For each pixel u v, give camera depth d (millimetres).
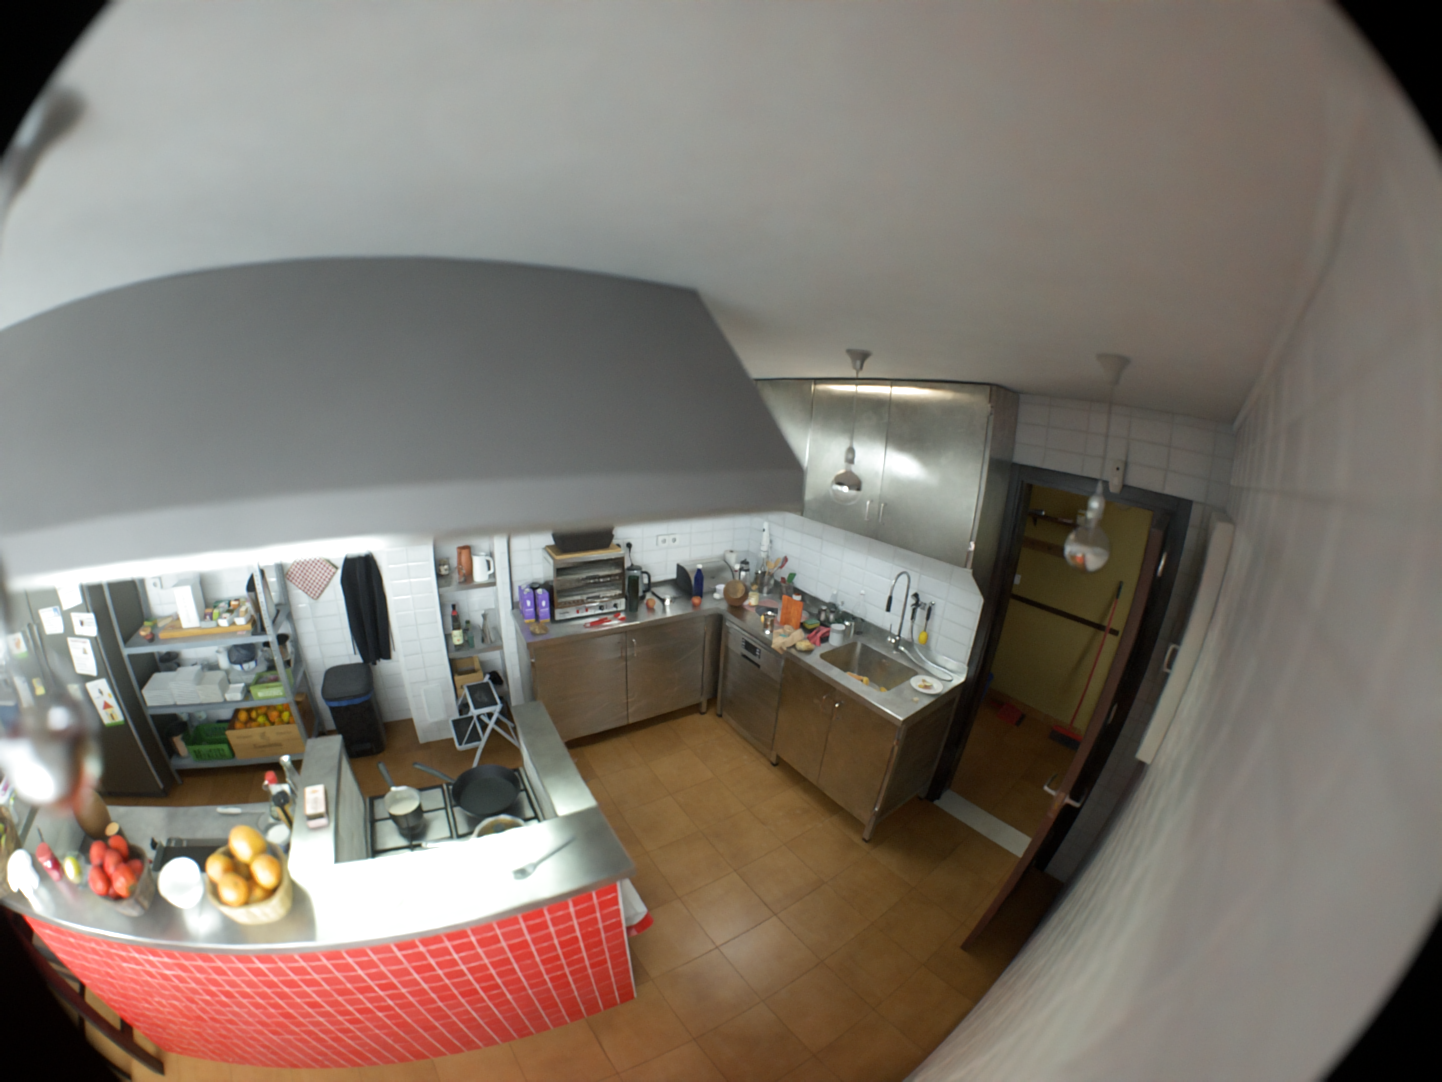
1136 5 77
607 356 746
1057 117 213
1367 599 101
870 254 622
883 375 2206
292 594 2293
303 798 905
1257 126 97
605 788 2616
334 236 457
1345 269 109
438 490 541
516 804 1469
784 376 2835
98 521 247
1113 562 2838
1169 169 205
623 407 728
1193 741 537
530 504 617
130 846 366
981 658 2300
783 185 436
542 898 848
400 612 2489
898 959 1529
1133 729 1587
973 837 2234
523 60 215
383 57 167
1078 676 3080
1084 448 1772
